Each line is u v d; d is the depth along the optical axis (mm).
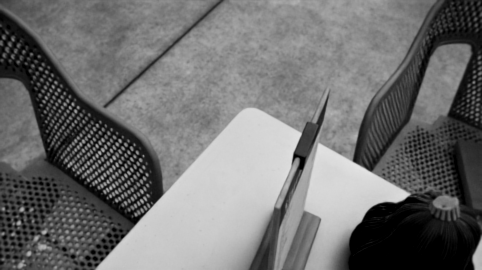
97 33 1738
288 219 312
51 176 809
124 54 1675
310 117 1552
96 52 1669
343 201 495
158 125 1471
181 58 1688
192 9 1889
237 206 480
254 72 1673
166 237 450
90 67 1615
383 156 905
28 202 774
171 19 1833
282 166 519
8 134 1396
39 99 745
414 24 1958
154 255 437
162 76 1618
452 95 1687
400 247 370
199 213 470
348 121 1556
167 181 1336
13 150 1359
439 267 346
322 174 516
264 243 430
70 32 1728
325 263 447
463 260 342
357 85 1677
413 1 2074
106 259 430
